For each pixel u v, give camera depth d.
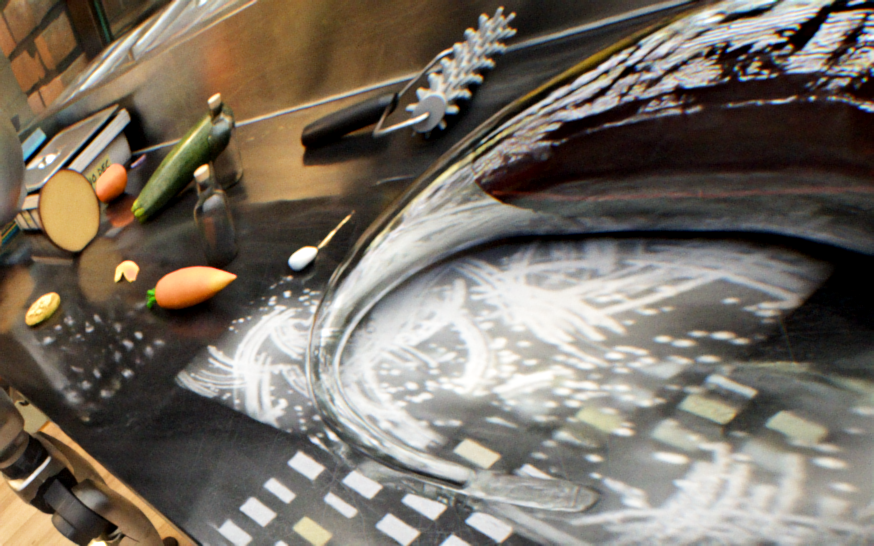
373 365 0.293
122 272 0.592
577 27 0.352
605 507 0.188
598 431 0.204
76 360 0.541
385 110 0.415
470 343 0.262
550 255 0.264
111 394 0.455
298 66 0.533
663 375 0.201
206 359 0.397
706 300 0.208
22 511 1.846
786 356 0.182
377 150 0.422
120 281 0.593
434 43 0.426
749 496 0.166
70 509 0.627
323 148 0.480
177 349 0.432
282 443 0.301
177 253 0.542
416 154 0.386
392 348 0.291
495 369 0.246
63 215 0.704
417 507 0.230
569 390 0.220
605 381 0.213
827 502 0.155
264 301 0.395
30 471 0.642
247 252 0.454
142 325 0.496
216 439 0.337
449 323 0.278
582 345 0.227
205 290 0.414
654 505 0.180
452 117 0.385
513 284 0.267
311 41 0.503
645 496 0.183
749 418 0.178
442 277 0.300
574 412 0.213
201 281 0.411
